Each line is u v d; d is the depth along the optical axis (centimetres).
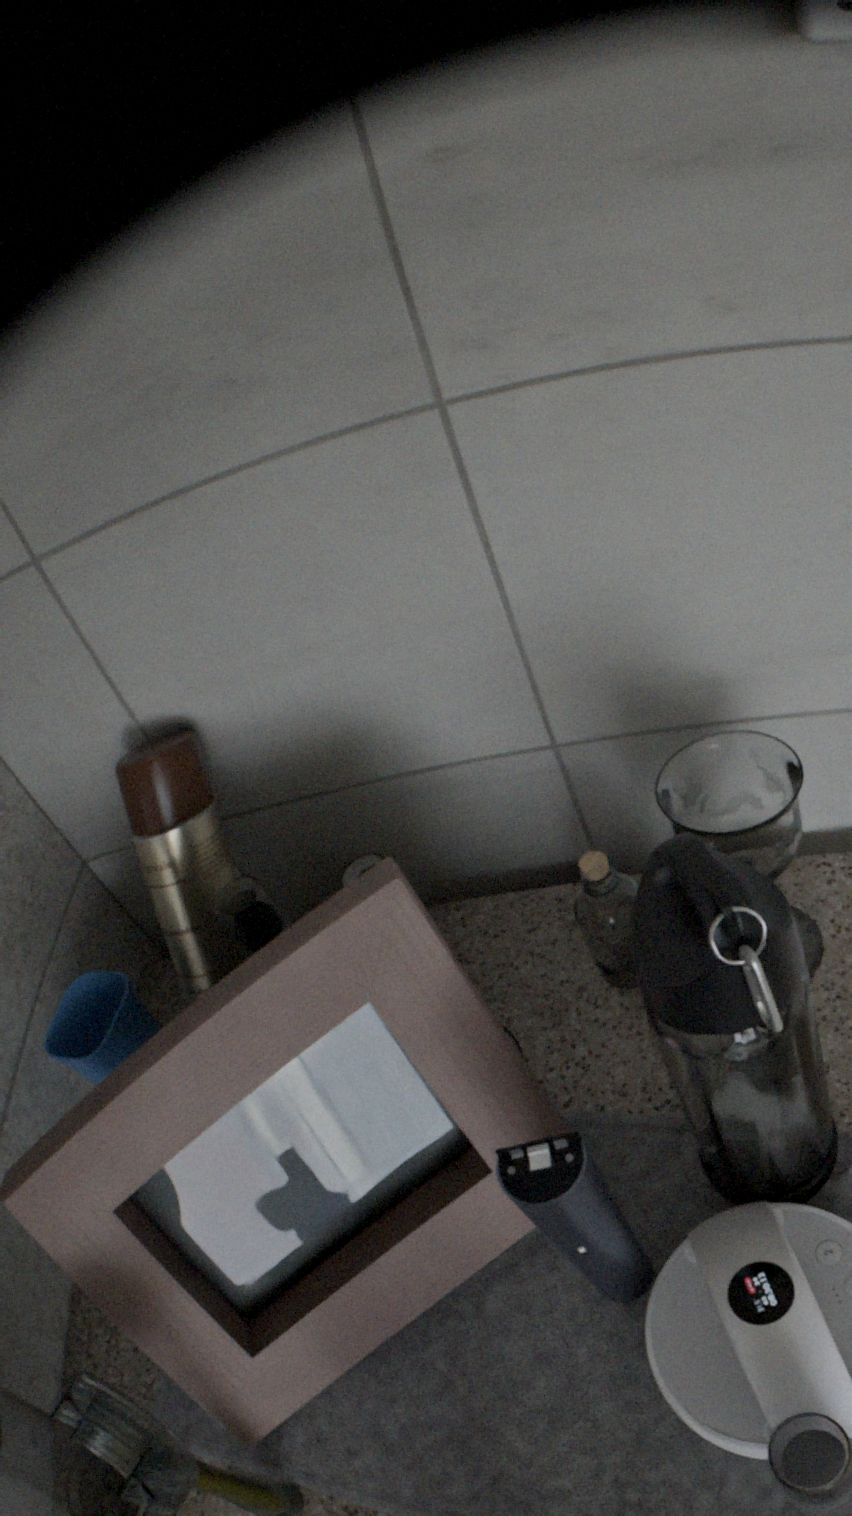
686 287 33.9
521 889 72.8
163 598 43.7
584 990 65.4
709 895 37.3
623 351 36.7
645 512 45.8
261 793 59.7
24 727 48.6
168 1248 48.4
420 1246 53.7
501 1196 55.1
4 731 48.2
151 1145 43.6
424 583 47.6
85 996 58.1
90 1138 41.7
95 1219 43.2
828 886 67.5
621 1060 63.3
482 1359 56.3
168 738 51.3
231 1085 44.8
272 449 37.3
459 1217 54.3
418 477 41.3
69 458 33.1
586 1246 48.7
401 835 65.8
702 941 38.2
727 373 38.6
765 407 40.6
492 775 62.1
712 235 31.4
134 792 49.9
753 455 43.2
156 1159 44.0
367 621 49.2
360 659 51.6
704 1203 59.1
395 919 46.0
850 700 59.5
